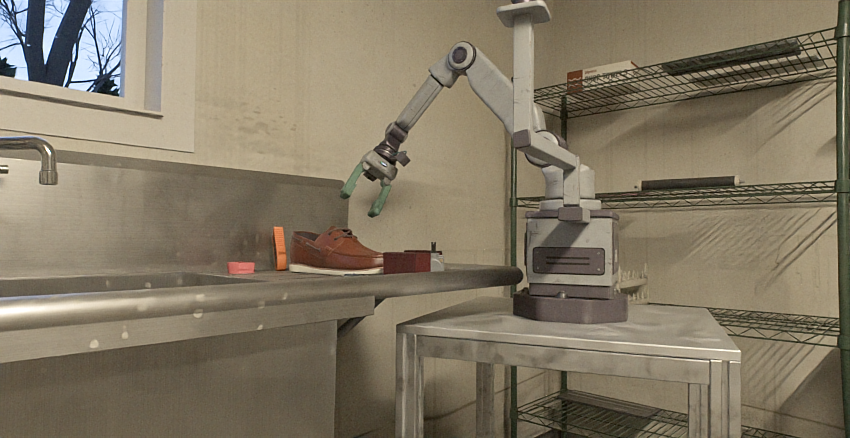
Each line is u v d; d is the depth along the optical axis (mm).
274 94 1471
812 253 1874
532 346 902
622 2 2359
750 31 2021
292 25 1517
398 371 995
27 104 1060
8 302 505
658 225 2231
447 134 2002
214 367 688
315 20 1575
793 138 1921
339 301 785
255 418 729
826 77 1841
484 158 2169
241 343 715
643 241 2270
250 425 724
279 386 756
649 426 2232
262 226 1381
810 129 1888
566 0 2541
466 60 1243
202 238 1267
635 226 2294
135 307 580
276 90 1476
